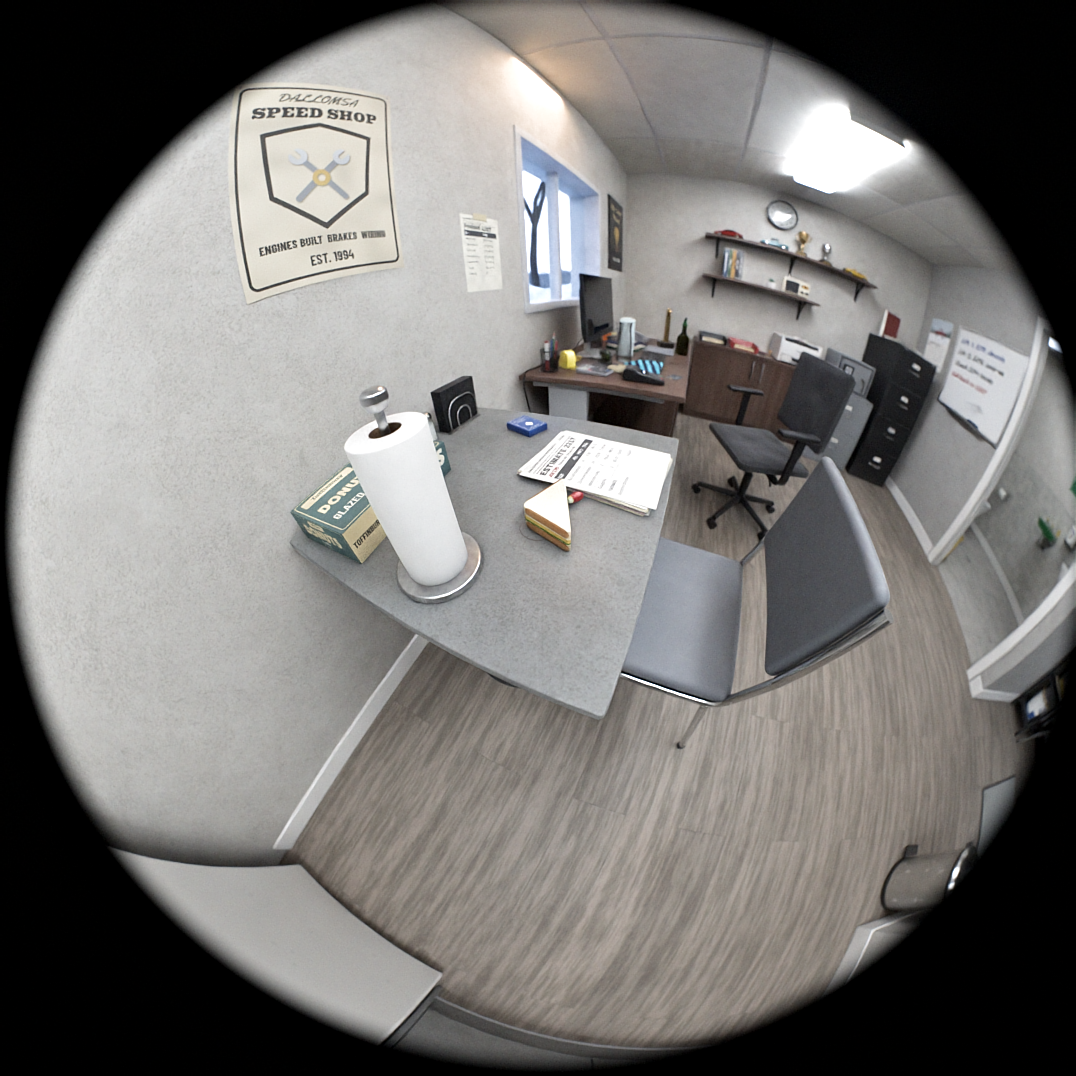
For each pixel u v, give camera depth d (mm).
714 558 750
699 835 567
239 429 364
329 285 408
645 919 379
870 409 1524
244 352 317
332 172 236
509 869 540
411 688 982
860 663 853
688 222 1664
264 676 485
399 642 974
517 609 403
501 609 403
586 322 1179
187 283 149
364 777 718
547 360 1193
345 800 642
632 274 2245
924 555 1202
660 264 2069
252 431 391
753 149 625
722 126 511
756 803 599
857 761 567
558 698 314
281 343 378
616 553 468
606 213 1457
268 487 456
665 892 442
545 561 462
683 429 2408
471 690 986
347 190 295
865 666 835
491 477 633
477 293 820
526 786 745
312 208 265
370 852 521
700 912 359
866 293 1224
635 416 2171
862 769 534
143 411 172
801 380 1125
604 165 1146
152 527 231
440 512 357
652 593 686
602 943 328
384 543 502
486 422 845
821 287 1471
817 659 308
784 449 1281
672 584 700
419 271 591
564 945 331
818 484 443
